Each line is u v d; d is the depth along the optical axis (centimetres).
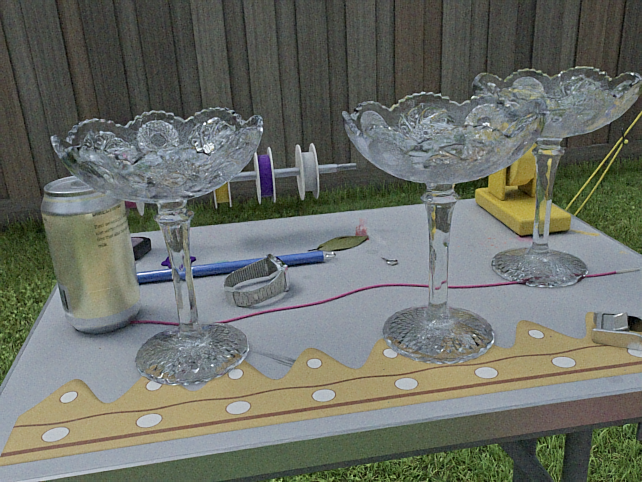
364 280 62.6
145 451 40.5
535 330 52.0
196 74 262.1
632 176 294.8
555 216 70.8
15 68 250.4
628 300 56.1
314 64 267.2
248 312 57.5
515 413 42.9
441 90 280.3
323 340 52.2
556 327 52.3
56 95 255.1
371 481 122.8
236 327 55.0
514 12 273.4
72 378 48.9
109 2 246.2
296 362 49.2
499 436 43.3
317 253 67.0
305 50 264.6
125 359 51.0
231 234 76.8
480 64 280.3
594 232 71.4
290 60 266.3
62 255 51.9
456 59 276.5
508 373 46.4
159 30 252.7
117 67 255.0
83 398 46.3
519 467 80.4
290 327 54.5
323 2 259.0
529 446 78.8
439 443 42.7
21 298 204.8
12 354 170.5
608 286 58.8
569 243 68.8
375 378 46.7
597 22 281.0
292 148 279.9
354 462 46.3
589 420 44.1
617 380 45.1
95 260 52.1
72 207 50.4
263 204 281.1
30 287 211.1
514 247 68.5
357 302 58.3
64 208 50.4
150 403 45.2
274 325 55.0
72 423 43.6
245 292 57.8
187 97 264.8
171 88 261.2
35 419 44.2
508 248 68.4
